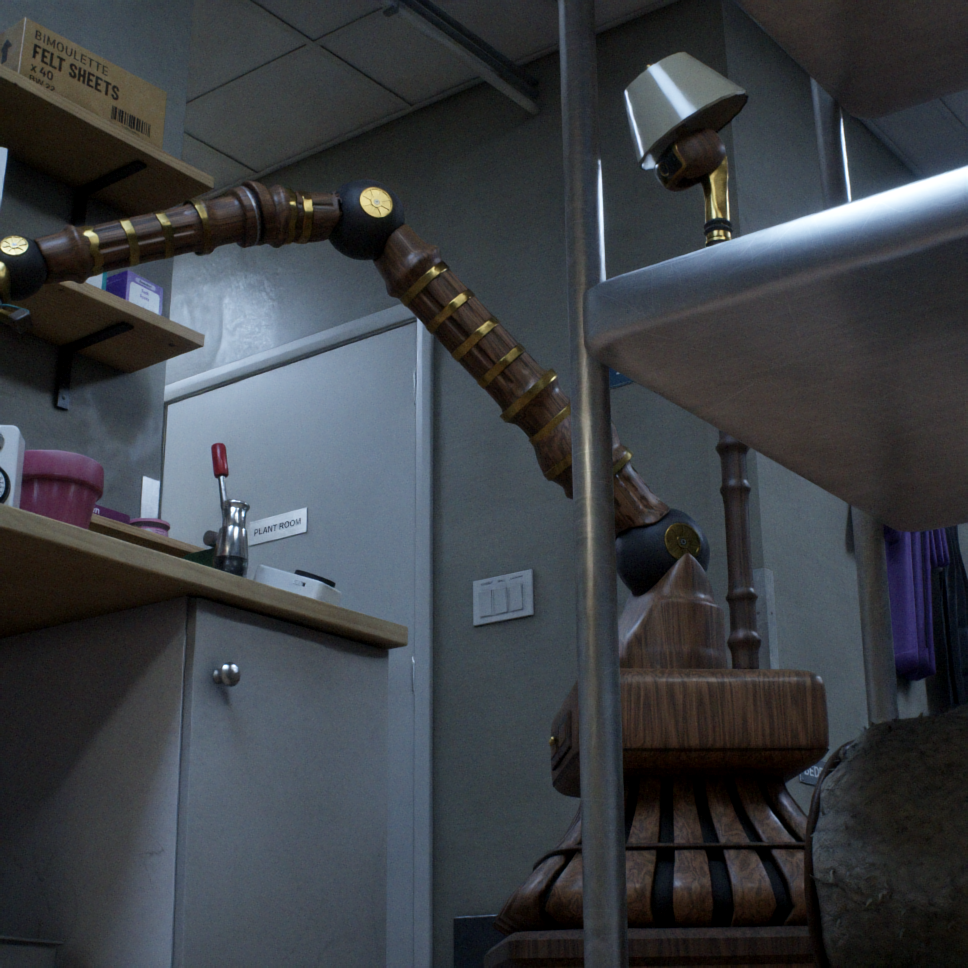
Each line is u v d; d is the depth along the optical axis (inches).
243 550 94.23
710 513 144.10
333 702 93.85
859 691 149.99
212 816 84.39
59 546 78.81
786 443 38.01
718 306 31.06
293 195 96.98
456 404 166.23
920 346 32.73
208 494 186.17
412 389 170.72
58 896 87.40
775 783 90.73
